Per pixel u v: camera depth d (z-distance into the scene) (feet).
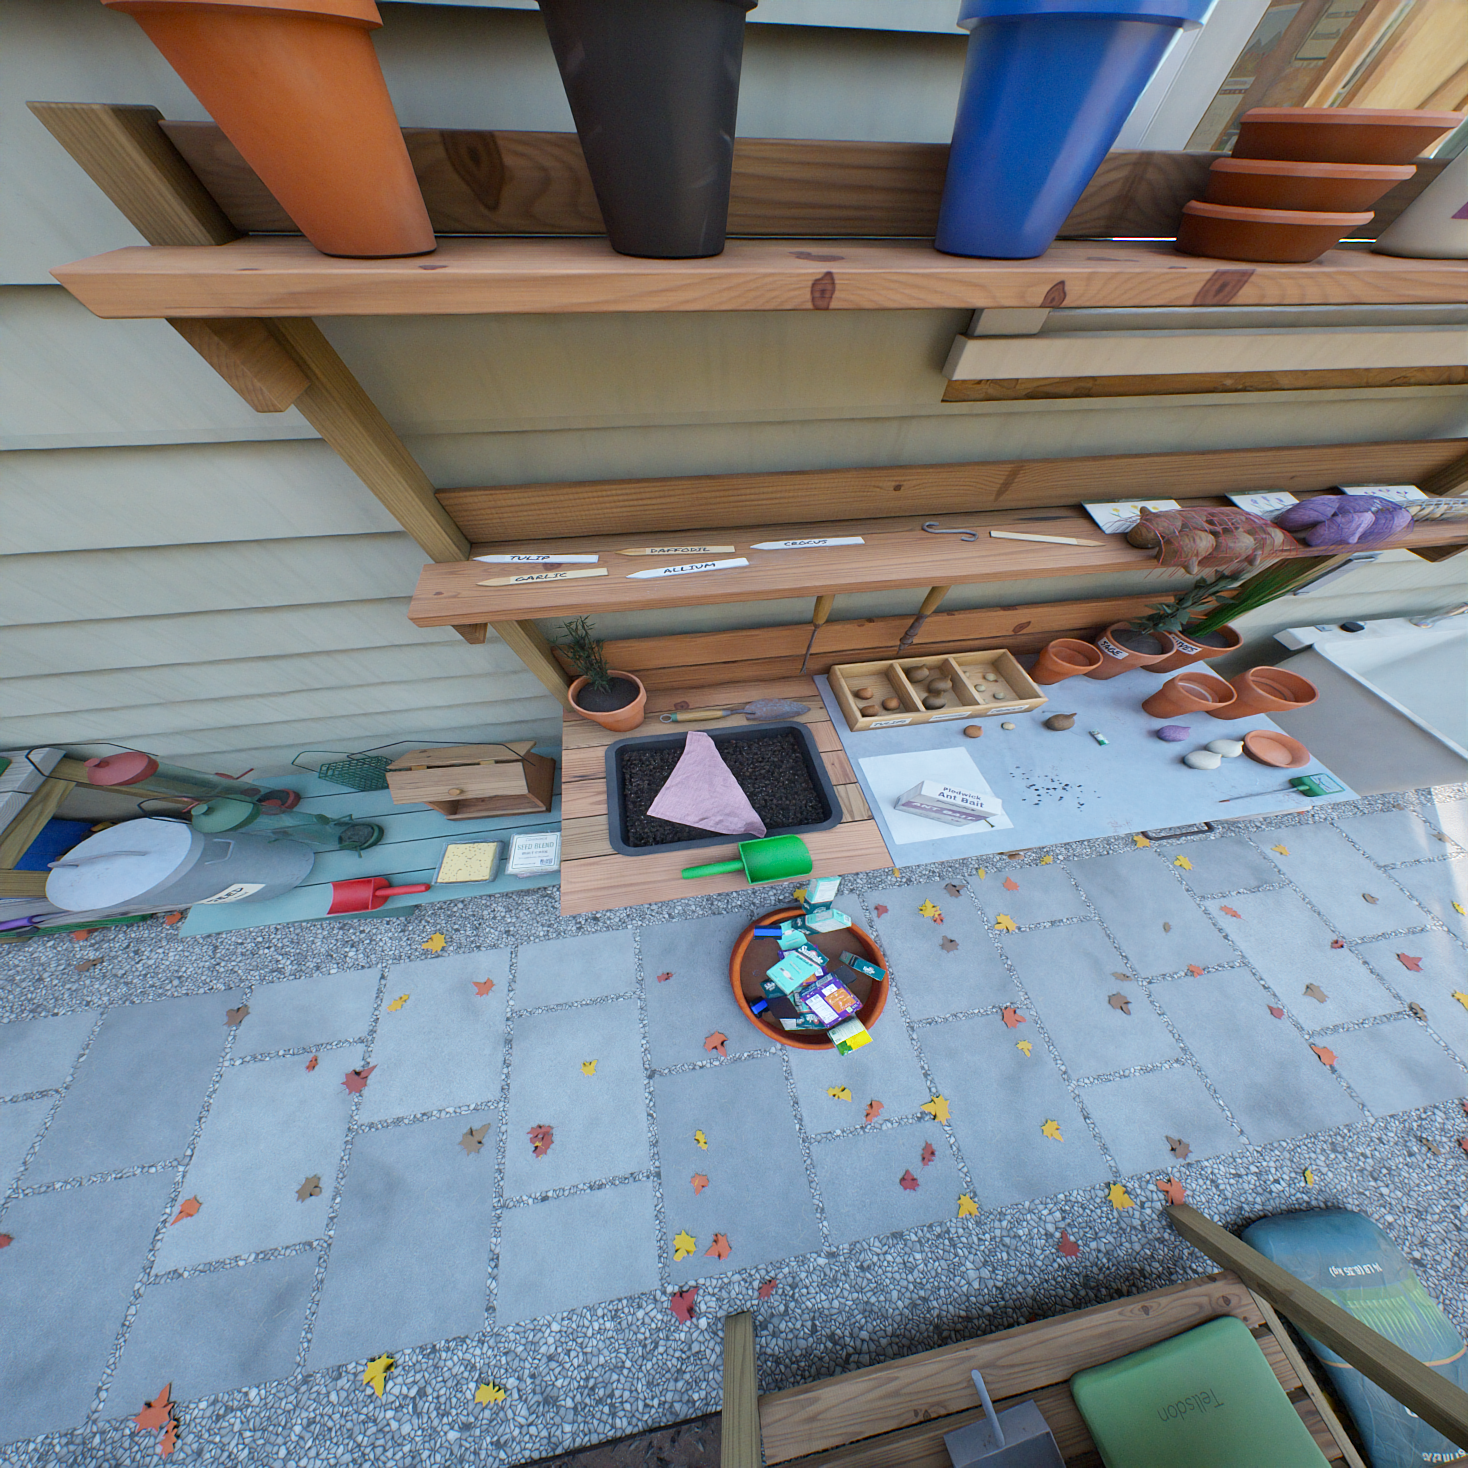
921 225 1.014
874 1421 2.620
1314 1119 3.825
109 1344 3.009
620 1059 3.974
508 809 3.349
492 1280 3.211
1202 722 2.922
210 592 1.841
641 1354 3.031
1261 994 4.376
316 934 4.533
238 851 2.645
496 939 4.539
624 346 1.256
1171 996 4.351
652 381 1.342
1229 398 1.659
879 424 1.587
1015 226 0.849
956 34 0.858
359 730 3.149
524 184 0.877
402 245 0.777
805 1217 3.420
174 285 0.720
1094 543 1.737
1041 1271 3.287
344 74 0.617
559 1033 4.079
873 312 1.268
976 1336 3.104
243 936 4.509
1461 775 2.949
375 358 1.201
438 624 1.471
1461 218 0.956
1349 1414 2.869
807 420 1.539
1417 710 4.082
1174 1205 3.492
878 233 1.017
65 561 1.637
